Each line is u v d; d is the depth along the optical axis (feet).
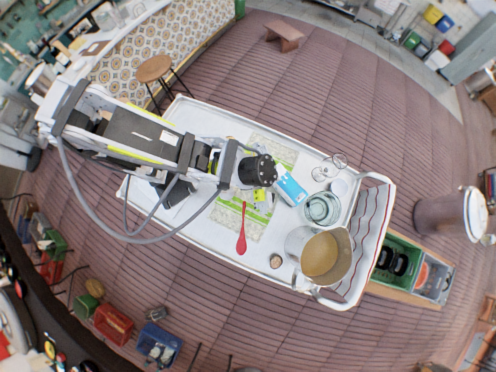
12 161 3.453
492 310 3.401
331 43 6.311
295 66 5.776
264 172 0.928
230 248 1.673
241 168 0.962
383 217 1.441
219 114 1.941
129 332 3.565
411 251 2.761
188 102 1.955
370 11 6.204
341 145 5.202
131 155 0.616
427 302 2.800
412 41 6.374
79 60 1.944
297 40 5.644
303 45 6.112
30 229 3.510
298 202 1.565
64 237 4.058
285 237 1.721
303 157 1.891
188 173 0.835
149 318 3.590
